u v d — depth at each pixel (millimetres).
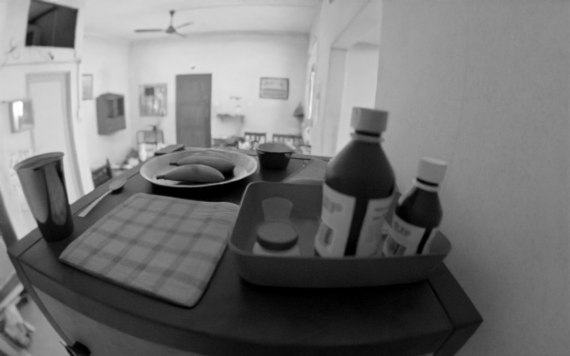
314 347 141
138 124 5196
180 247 224
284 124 5151
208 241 238
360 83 1800
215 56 4656
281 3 2831
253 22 3832
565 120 111
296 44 4547
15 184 1250
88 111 3633
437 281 198
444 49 309
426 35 359
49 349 837
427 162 177
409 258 175
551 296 106
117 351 175
